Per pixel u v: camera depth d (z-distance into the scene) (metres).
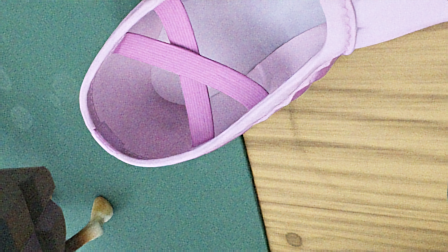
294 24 0.177
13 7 0.250
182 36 0.179
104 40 0.233
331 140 0.208
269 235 0.251
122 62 0.209
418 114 0.186
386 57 0.181
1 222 0.072
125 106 0.217
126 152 0.194
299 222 0.238
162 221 0.279
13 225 0.074
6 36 0.263
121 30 0.169
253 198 0.240
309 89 0.201
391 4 0.130
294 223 0.240
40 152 0.299
